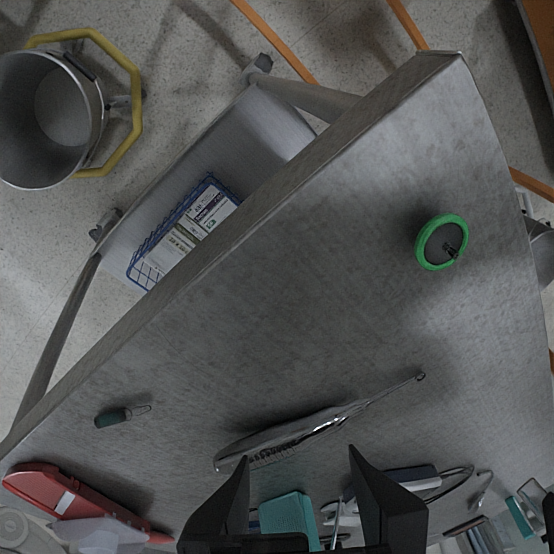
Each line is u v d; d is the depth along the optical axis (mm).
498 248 180
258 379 221
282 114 682
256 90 650
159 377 212
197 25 795
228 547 127
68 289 1229
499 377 266
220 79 886
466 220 167
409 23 709
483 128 138
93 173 888
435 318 207
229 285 176
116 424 240
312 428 233
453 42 841
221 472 238
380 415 268
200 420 243
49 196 1020
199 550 127
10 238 1083
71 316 628
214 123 654
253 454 233
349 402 242
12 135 703
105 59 816
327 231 164
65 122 819
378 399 237
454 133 139
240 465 194
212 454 276
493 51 852
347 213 159
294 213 157
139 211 775
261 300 183
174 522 386
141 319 197
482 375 258
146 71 851
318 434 232
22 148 728
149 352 198
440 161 147
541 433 394
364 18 805
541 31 119
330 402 246
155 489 316
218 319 188
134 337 191
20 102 713
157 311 186
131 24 772
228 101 923
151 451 267
